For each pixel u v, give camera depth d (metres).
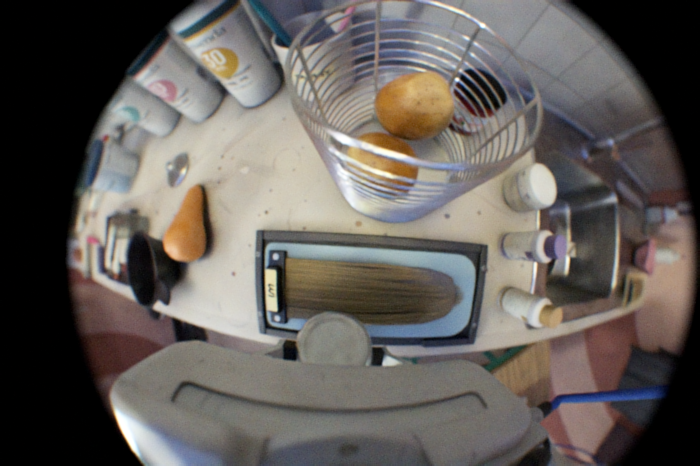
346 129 0.200
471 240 0.239
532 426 0.057
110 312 0.405
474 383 0.087
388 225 0.231
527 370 0.351
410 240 0.223
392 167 0.165
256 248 0.212
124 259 0.175
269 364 0.080
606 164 0.251
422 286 0.227
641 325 0.306
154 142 0.187
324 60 0.141
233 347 1.112
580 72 0.119
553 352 0.795
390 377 0.091
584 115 0.200
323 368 0.090
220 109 0.200
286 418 0.051
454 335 0.242
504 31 0.120
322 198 0.224
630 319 0.367
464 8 0.104
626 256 0.281
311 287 0.217
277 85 0.197
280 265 0.209
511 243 0.210
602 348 0.481
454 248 0.227
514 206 0.228
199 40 0.061
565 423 0.522
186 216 0.169
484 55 0.177
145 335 0.668
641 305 0.308
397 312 0.228
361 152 0.158
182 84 0.112
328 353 0.127
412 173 0.181
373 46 0.194
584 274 0.374
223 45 0.085
